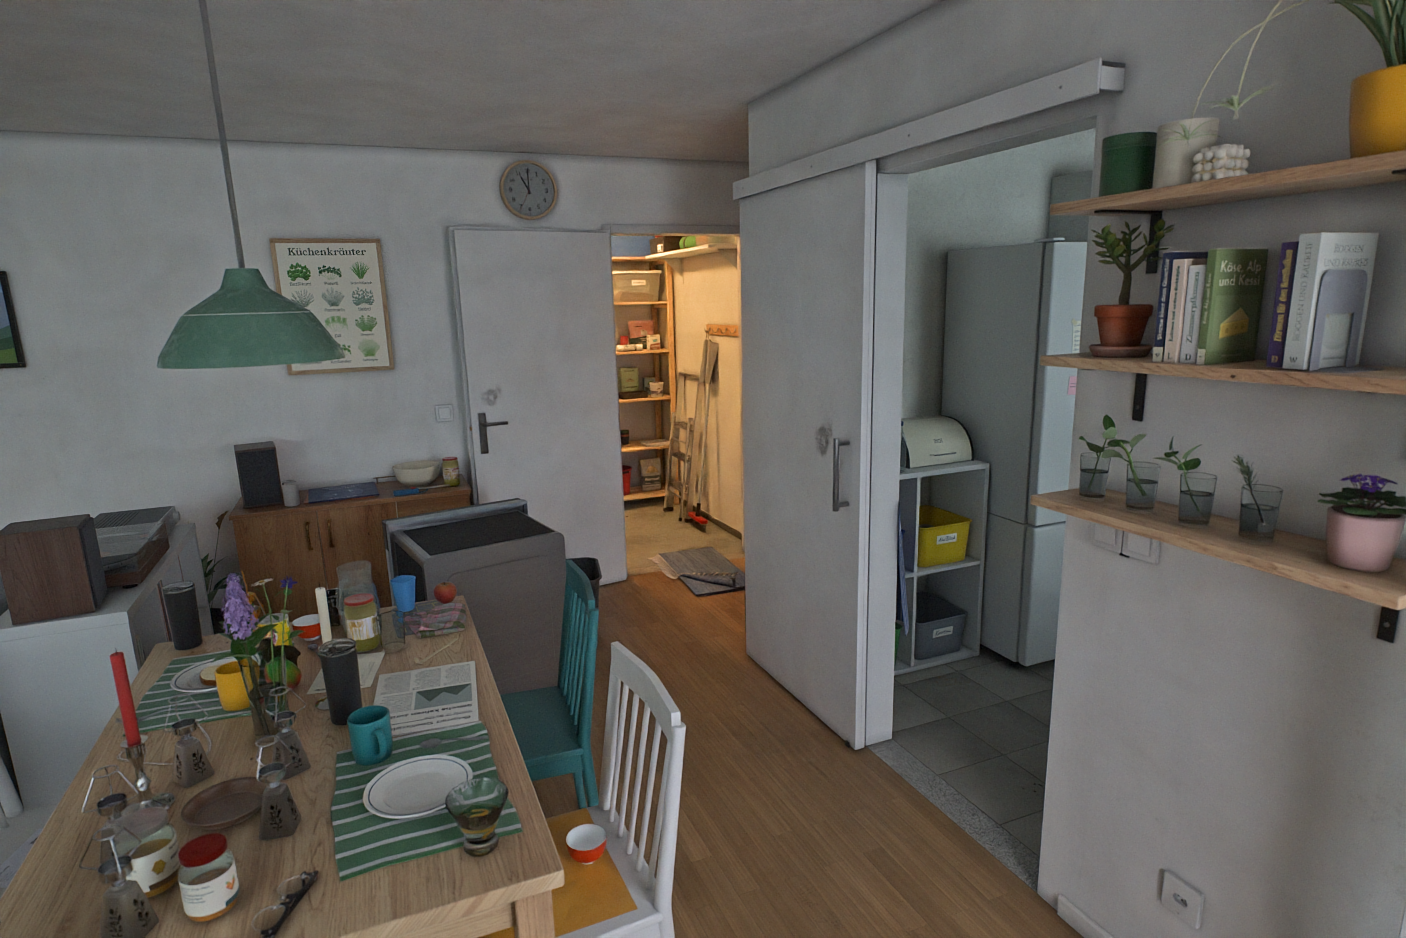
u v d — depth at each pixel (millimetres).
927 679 3495
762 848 2451
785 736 3073
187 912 1210
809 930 2128
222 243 3772
